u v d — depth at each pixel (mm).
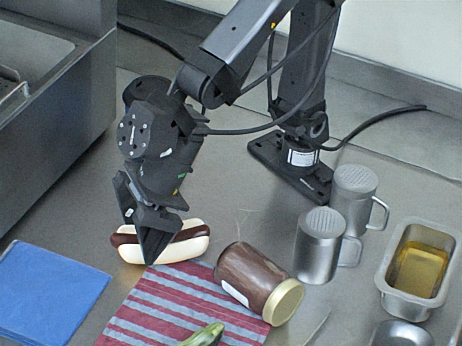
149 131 1269
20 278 1395
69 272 1411
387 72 1814
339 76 1865
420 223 1470
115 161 1630
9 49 1597
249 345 1338
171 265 1445
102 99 1621
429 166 1686
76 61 1493
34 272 1407
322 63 1415
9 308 1348
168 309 1378
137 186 1360
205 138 1698
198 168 1633
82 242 1474
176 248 1420
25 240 1467
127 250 1402
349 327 1382
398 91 1826
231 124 1735
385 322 1373
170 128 1300
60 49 1549
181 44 1928
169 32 1960
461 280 1472
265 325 1368
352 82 1860
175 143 1312
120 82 1810
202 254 1475
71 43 1532
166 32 1959
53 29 1560
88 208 1535
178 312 1375
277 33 1873
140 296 1393
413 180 1652
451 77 1774
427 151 1719
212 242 1497
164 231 1386
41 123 1452
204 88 1308
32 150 1452
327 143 1714
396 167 1676
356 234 1524
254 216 1551
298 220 1411
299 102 1404
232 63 1317
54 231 1488
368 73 1833
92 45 1531
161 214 1362
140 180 1369
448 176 1669
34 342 1305
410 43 1772
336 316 1397
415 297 1347
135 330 1342
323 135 1577
